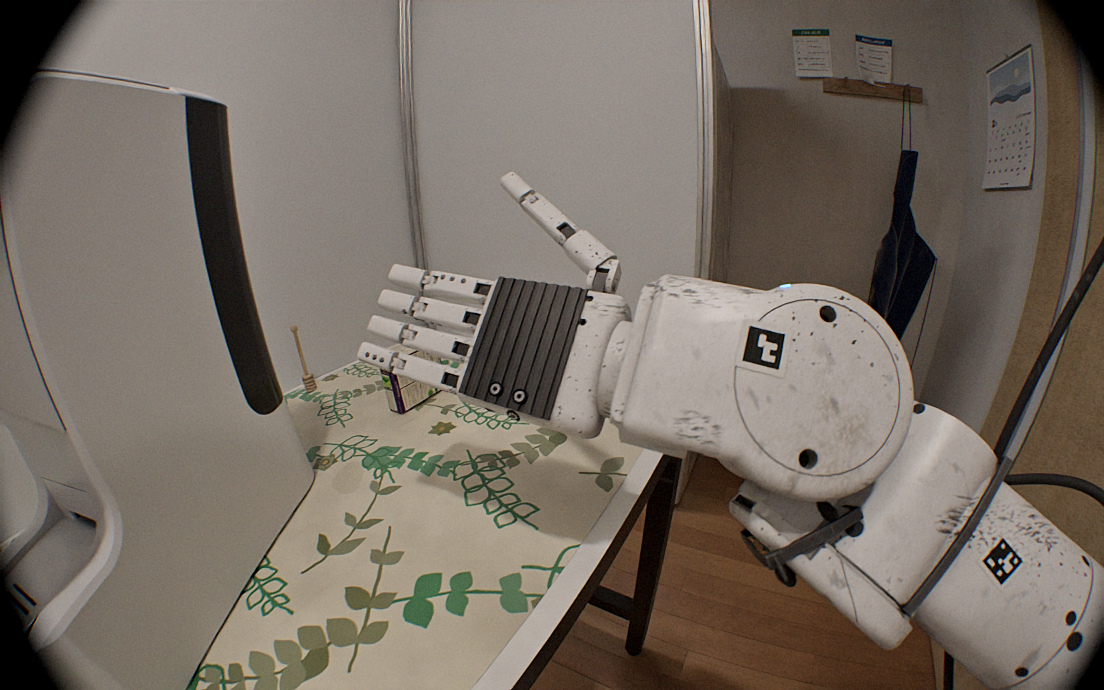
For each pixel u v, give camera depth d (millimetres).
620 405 141
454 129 575
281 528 261
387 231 646
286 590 209
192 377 185
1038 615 56
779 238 1336
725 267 1365
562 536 277
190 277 182
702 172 398
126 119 107
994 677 63
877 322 112
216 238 204
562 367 190
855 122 1012
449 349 223
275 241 467
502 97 507
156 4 190
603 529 283
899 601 96
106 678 68
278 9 339
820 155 1132
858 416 107
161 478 150
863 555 110
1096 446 275
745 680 693
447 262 695
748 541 153
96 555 98
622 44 393
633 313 536
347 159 536
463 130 566
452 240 668
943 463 105
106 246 113
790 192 1247
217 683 130
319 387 535
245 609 186
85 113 78
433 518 293
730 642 800
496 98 513
